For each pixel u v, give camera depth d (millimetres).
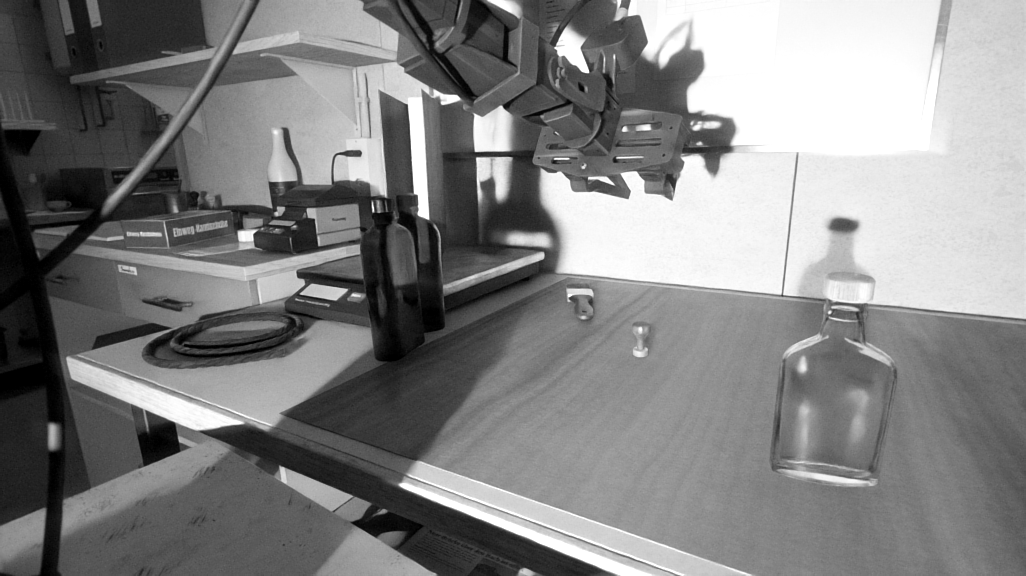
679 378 652
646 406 582
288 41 1125
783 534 385
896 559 359
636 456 487
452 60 355
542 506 423
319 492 1264
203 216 1370
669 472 462
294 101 1582
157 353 779
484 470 471
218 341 790
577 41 1106
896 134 876
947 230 880
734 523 397
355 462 490
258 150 1715
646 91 1059
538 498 431
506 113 1226
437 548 1275
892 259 927
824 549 370
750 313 902
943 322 836
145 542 379
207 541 379
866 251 944
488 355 739
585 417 561
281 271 1099
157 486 444
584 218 1200
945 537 378
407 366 707
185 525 396
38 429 2416
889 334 788
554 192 1223
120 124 3491
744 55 960
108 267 1341
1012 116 810
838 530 388
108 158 3455
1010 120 812
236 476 456
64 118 3238
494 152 1260
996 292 866
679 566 359
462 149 1308
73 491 1954
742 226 1037
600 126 470
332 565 354
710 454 488
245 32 1622
